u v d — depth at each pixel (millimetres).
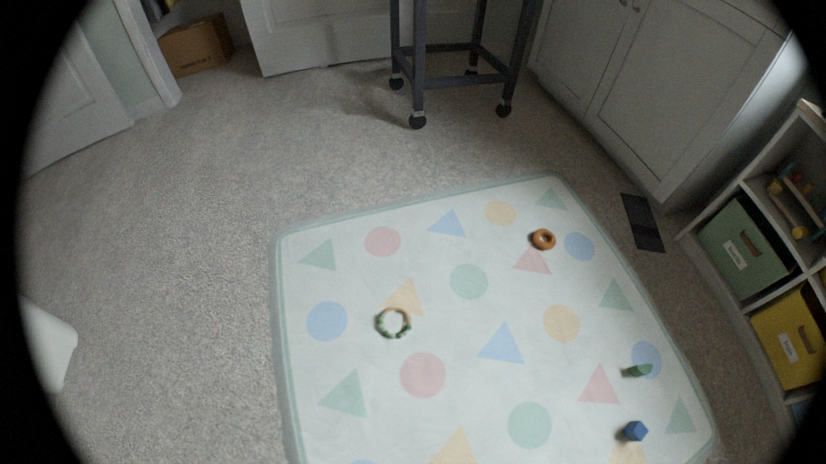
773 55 372
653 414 558
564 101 1301
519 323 694
